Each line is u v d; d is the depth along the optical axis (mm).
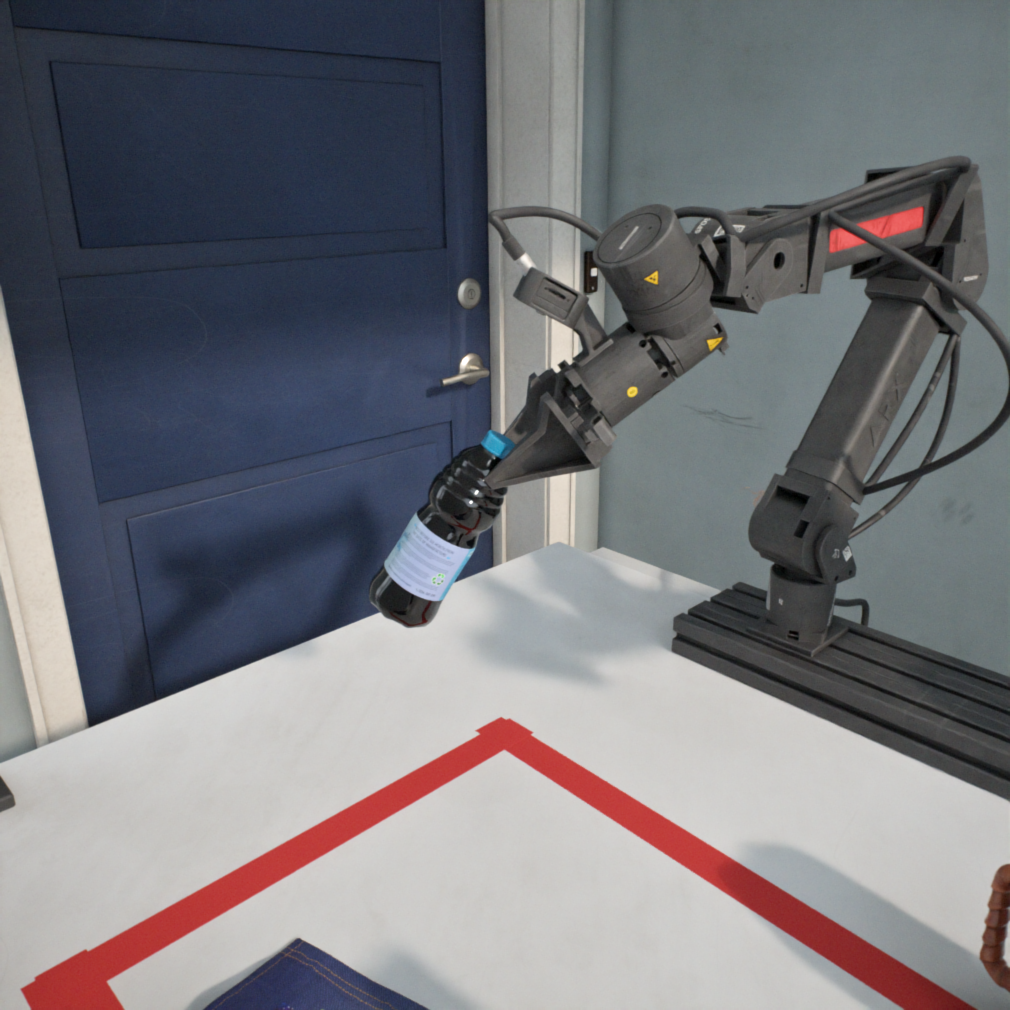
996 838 660
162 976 553
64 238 1277
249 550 1601
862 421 790
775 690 834
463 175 1702
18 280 1244
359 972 555
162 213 1353
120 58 1266
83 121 1251
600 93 1673
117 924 591
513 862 641
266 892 617
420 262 1687
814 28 1380
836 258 704
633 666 892
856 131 1370
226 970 557
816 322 1494
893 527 1480
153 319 1382
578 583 1070
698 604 928
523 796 708
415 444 1800
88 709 1471
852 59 1349
